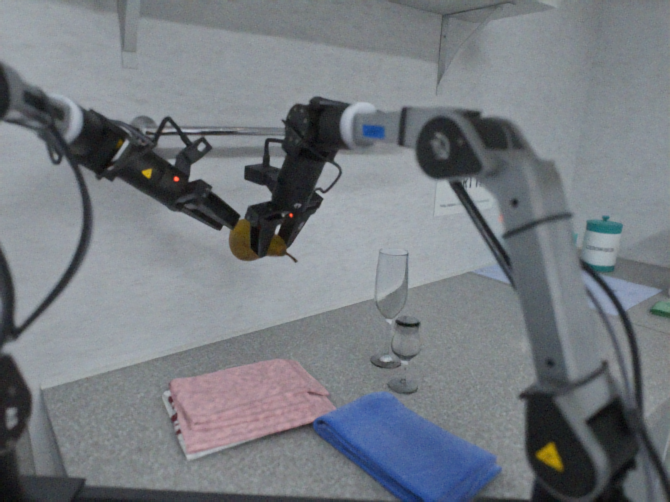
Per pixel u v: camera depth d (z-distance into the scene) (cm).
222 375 74.4
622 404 39.8
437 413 71.2
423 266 130.0
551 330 38.0
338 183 104.4
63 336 75.8
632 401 39.1
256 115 88.2
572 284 38.7
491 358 88.8
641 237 158.0
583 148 168.7
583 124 167.5
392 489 55.3
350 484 56.6
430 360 87.5
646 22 148.5
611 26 156.2
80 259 44.6
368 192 110.6
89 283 76.5
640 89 152.2
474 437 65.8
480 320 106.3
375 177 110.9
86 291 76.5
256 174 70.6
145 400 72.4
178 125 72.9
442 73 116.5
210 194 66.7
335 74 97.1
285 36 88.1
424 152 43.6
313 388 72.6
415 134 46.6
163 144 78.8
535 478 41.7
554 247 37.9
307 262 104.1
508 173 39.2
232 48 82.3
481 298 120.1
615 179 161.8
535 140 151.2
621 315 43.6
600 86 161.4
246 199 91.0
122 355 82.7
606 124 161.6
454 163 41.2
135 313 82.5
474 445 61.6
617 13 154.4
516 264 39.8
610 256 144.1
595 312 112.7
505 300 119.1
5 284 36.1
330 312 108.7
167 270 84.3
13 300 36.4
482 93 128.7
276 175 71.2
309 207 74.2
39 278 71.7
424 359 87.8
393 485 55.3
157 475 57.1
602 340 97.6
